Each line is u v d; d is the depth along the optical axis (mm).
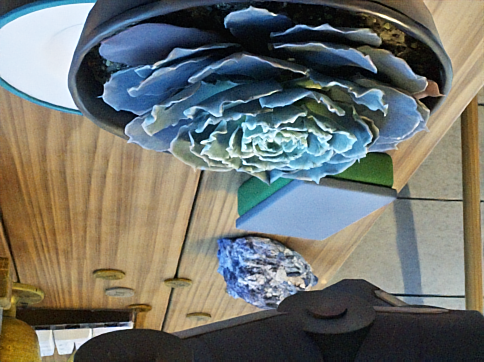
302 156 349
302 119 319
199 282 939
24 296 958
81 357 129
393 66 304
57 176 685
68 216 763
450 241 1682
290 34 295
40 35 477
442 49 307
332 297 147
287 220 675
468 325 141
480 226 1568
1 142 631
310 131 332
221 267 825
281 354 135
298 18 312
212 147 337
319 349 138
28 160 658
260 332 136
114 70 343
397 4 293
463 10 484
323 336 137
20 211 752
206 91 326
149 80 304
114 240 818
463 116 1598
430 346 139
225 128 325
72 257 862
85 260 871
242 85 313
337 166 363
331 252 852
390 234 1673
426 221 1688
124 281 934
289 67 289
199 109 317
